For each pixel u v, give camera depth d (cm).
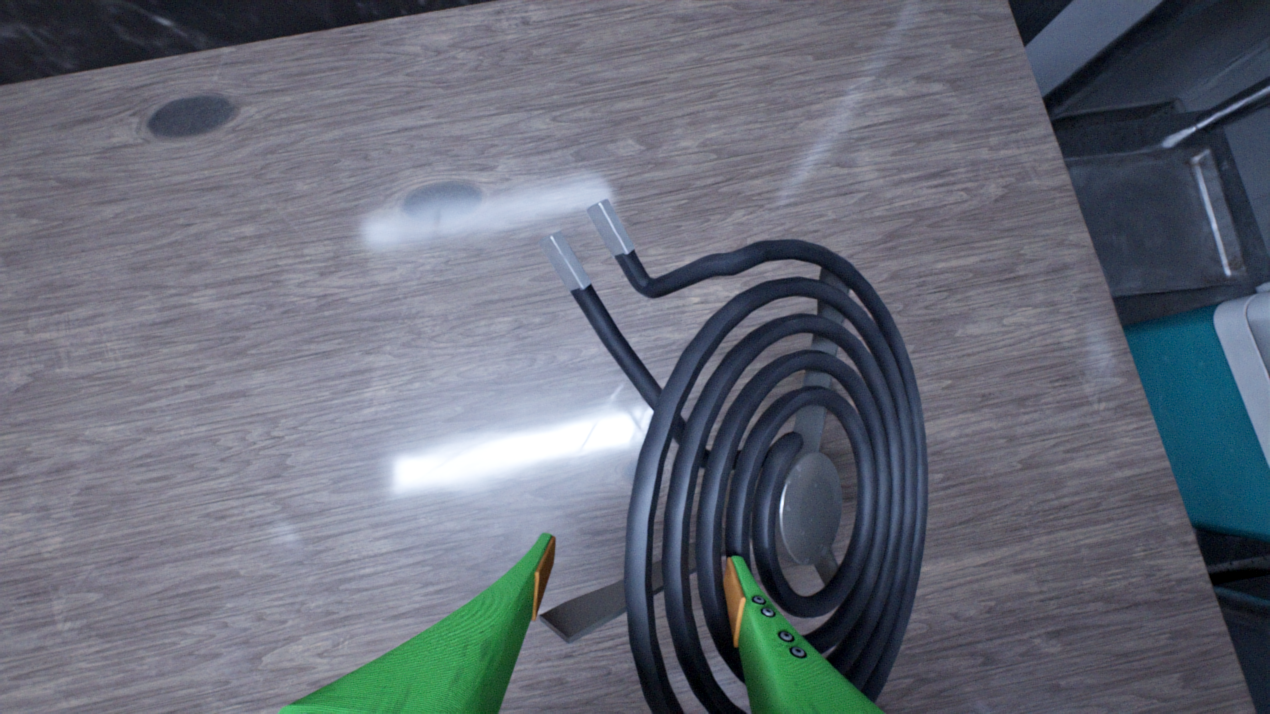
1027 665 37.2
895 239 41.9
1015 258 41.8
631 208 42.1
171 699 36.3
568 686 36.7
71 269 40.9
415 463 38.9
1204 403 71.2
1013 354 40.6
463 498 38.6
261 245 41.3
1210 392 70.1
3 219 41.4
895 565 21.3
